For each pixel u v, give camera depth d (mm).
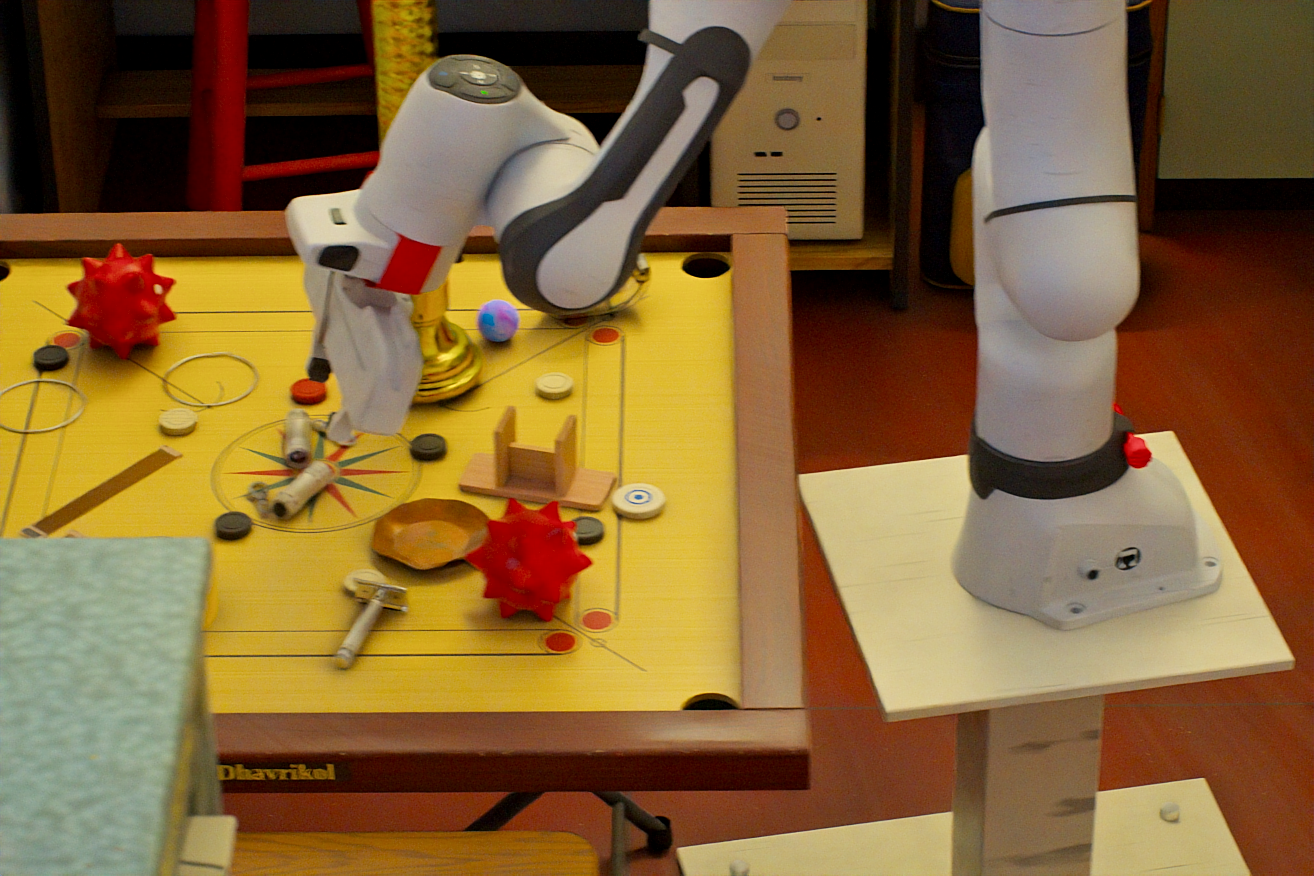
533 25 4866
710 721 2864
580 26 4867
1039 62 2927
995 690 3110
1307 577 4060
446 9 4854
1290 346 4431
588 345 3326
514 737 2851
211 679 2943
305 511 3126
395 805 3767
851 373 4394
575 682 2936
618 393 3264
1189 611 3194
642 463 3177
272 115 4694
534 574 2961
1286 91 4537
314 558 3072
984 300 3117
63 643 1839
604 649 2970
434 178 2924
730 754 2837
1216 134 4570
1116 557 3187
